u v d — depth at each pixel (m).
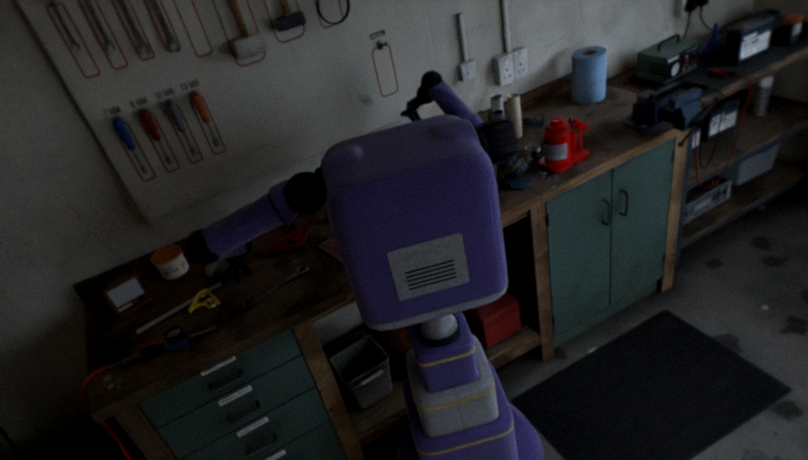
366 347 2.457
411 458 2.155
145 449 1.836
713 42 2.753
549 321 2.510
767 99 2.944
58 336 2.168
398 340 2.541
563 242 2.311
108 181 1.998
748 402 2.262
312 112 2.179
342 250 1.386
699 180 2.672
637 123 2.295
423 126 1.491
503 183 2.136
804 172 3.109
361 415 2.365
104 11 1.750
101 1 1.736
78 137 1.898
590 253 2.423
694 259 2.958
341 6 2.053
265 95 2.071
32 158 1.868
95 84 1.823
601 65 2.475
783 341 2.458
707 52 2.767
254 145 2.135
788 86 3.077
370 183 1.312
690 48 2.607
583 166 2.160
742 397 2.282
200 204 2.179
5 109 1.780
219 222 1.480
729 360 2.431
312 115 2.184
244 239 1.481
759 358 2.415
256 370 1.894
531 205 2.075
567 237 2.308
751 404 2.253
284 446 2.113
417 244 1.381
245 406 1.942
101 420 1.672
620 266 2.563
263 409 1.985
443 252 1.406
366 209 1.314
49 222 1.976
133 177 1.996
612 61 2.797
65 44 1.744
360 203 1.308
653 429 2.249
